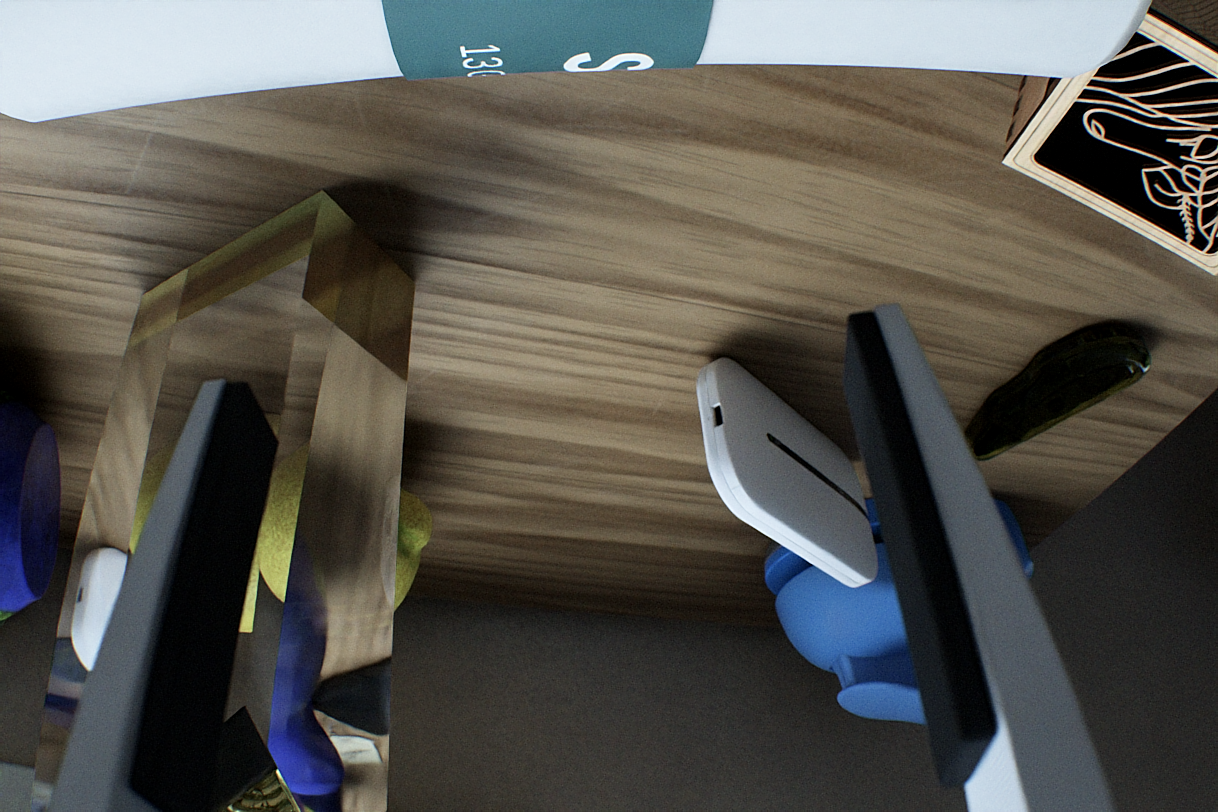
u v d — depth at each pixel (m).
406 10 0.141
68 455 0.352
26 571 0.279
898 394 0.061
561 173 0.261
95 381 0.318
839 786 0.502
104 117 0.231
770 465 0.306
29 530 0.282
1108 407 0.366
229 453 0.065
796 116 0.249
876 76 0.239
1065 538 0.676
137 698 0.052
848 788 0.503
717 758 0.492
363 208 0.266
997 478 0.404
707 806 0.474
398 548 0.329
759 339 0.322
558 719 0.479
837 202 0.274
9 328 0.292
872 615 0.387
